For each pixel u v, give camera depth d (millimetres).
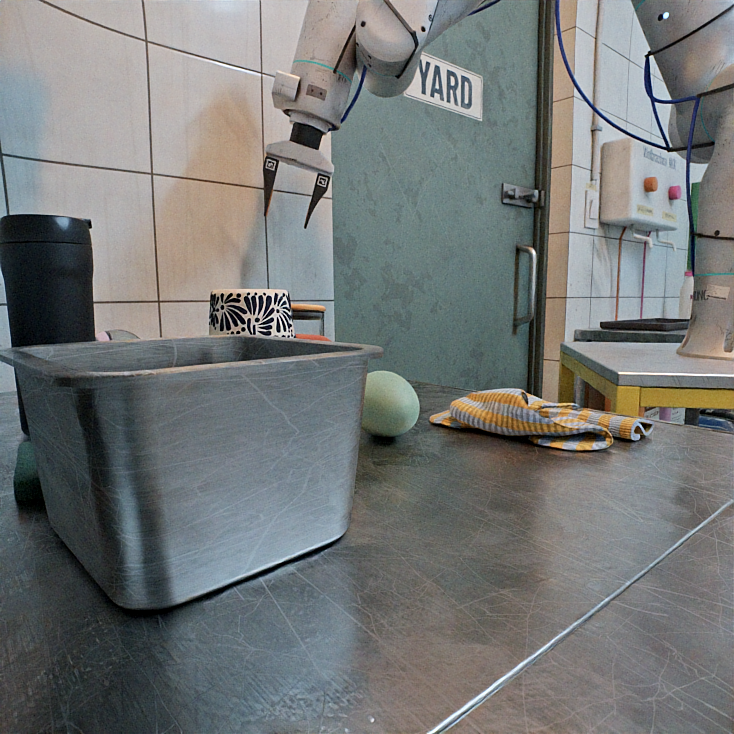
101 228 802
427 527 294
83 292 485
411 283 1385
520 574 245
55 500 259
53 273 460
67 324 473
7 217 451
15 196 726
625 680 175
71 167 766
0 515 311
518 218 1652
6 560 258
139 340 333
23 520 304
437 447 449
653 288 2087
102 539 206
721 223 746
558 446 443
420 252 1394
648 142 853
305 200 1029
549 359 1744
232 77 908
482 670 182
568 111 1611
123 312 836
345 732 155
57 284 463
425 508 321
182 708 164
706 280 774
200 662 186
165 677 178
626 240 1899
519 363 1738
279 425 234
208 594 229
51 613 214
